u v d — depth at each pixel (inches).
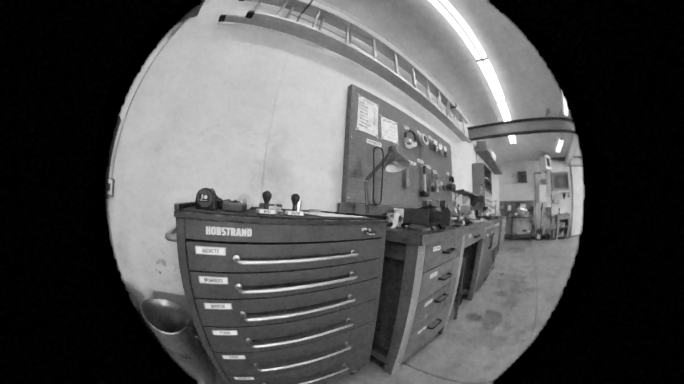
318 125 47.59
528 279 61.15
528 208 180.26
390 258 38.12
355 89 52.83
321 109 48.16
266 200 22.59
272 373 17.30
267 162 39.72
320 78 47.99
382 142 58.64
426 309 34.06
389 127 61.11
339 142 51.42
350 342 26.18
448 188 88.33
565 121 42.66
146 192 22.11
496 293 61.22
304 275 22.27
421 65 86.32
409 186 63.38
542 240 146.45
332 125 50.17
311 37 41.97
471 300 61.74
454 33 53.76
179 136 27.12
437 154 82.01
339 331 24.97
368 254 28.72
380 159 57.73
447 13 40.40
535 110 79.94
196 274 14.41
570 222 100.95
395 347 29.90
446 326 44.49
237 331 16.02
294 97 43.44
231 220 17.39
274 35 38.50
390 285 37.03
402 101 70.85
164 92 22.45
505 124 99.25
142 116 19.07
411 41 68.83
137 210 20.08
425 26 55.79
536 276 59.28
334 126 50.56
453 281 42.89
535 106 75.36
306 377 20.42
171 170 26.38
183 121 27.35
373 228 29.54
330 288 24.67
